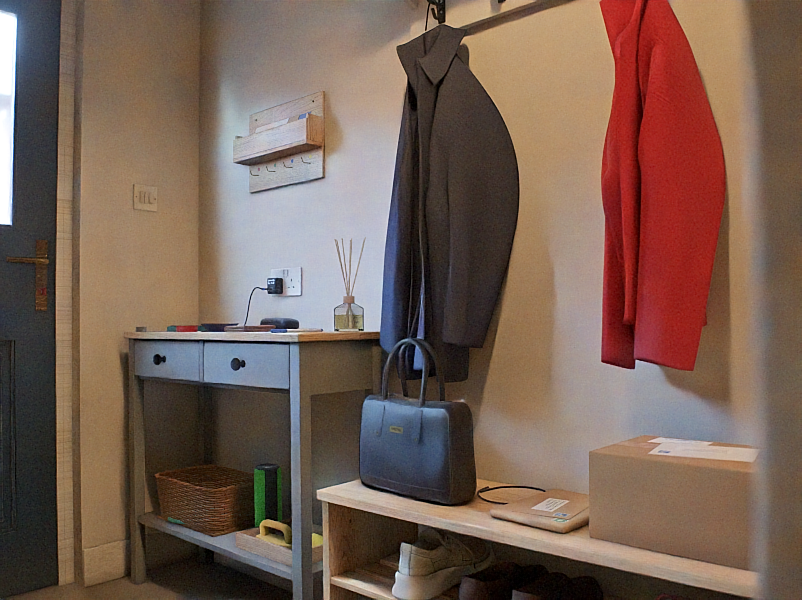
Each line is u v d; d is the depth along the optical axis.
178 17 2.483
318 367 1.724
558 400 1.558
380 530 1.689
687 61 1.316
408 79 1.709
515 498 1.481
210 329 1.982
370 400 1.596
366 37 1.975
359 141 1.987
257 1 2.319
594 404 1.501
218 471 2.303
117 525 2.262
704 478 1.069
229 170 2.404
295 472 1.675
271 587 2.173
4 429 2.079
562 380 1.553
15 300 2.105
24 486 2.105
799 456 0.179
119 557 2.247
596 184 1.506
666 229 1.271
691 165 1.291
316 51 2.116
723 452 1.162
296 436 1.674
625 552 1.122
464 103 1.661
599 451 1.201
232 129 2.397
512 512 1.308
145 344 2.156
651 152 1.290
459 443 1.431
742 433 1.300
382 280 1.919
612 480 1.174
